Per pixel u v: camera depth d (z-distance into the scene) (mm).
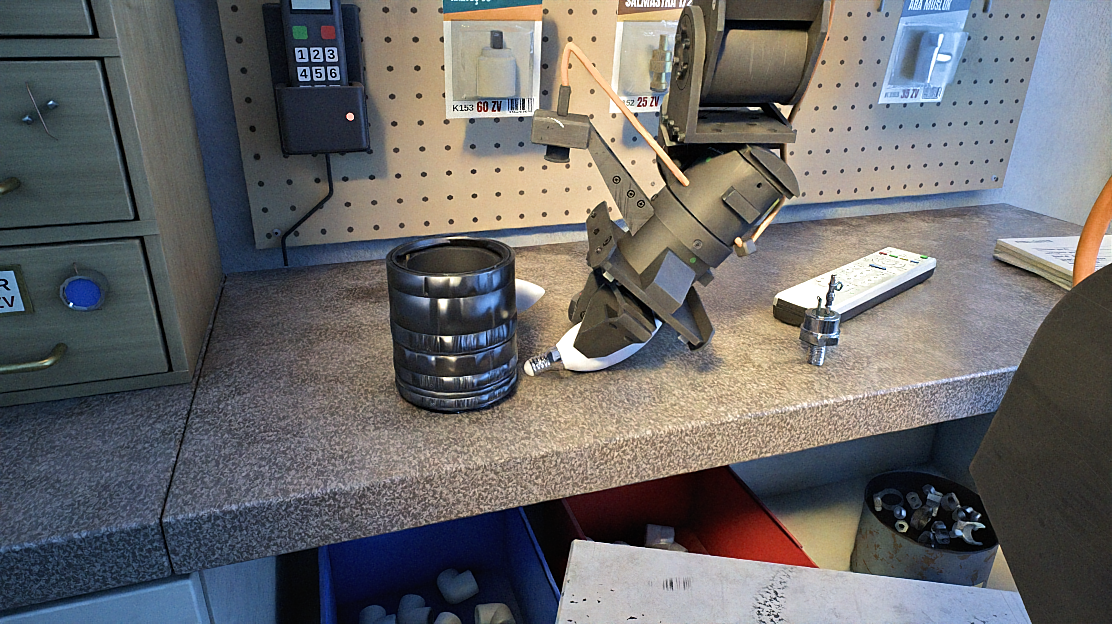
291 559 834
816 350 521
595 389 490
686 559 303
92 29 400
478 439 432
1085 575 126
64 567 355
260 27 623
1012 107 920
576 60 721
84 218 430
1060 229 859
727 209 443
